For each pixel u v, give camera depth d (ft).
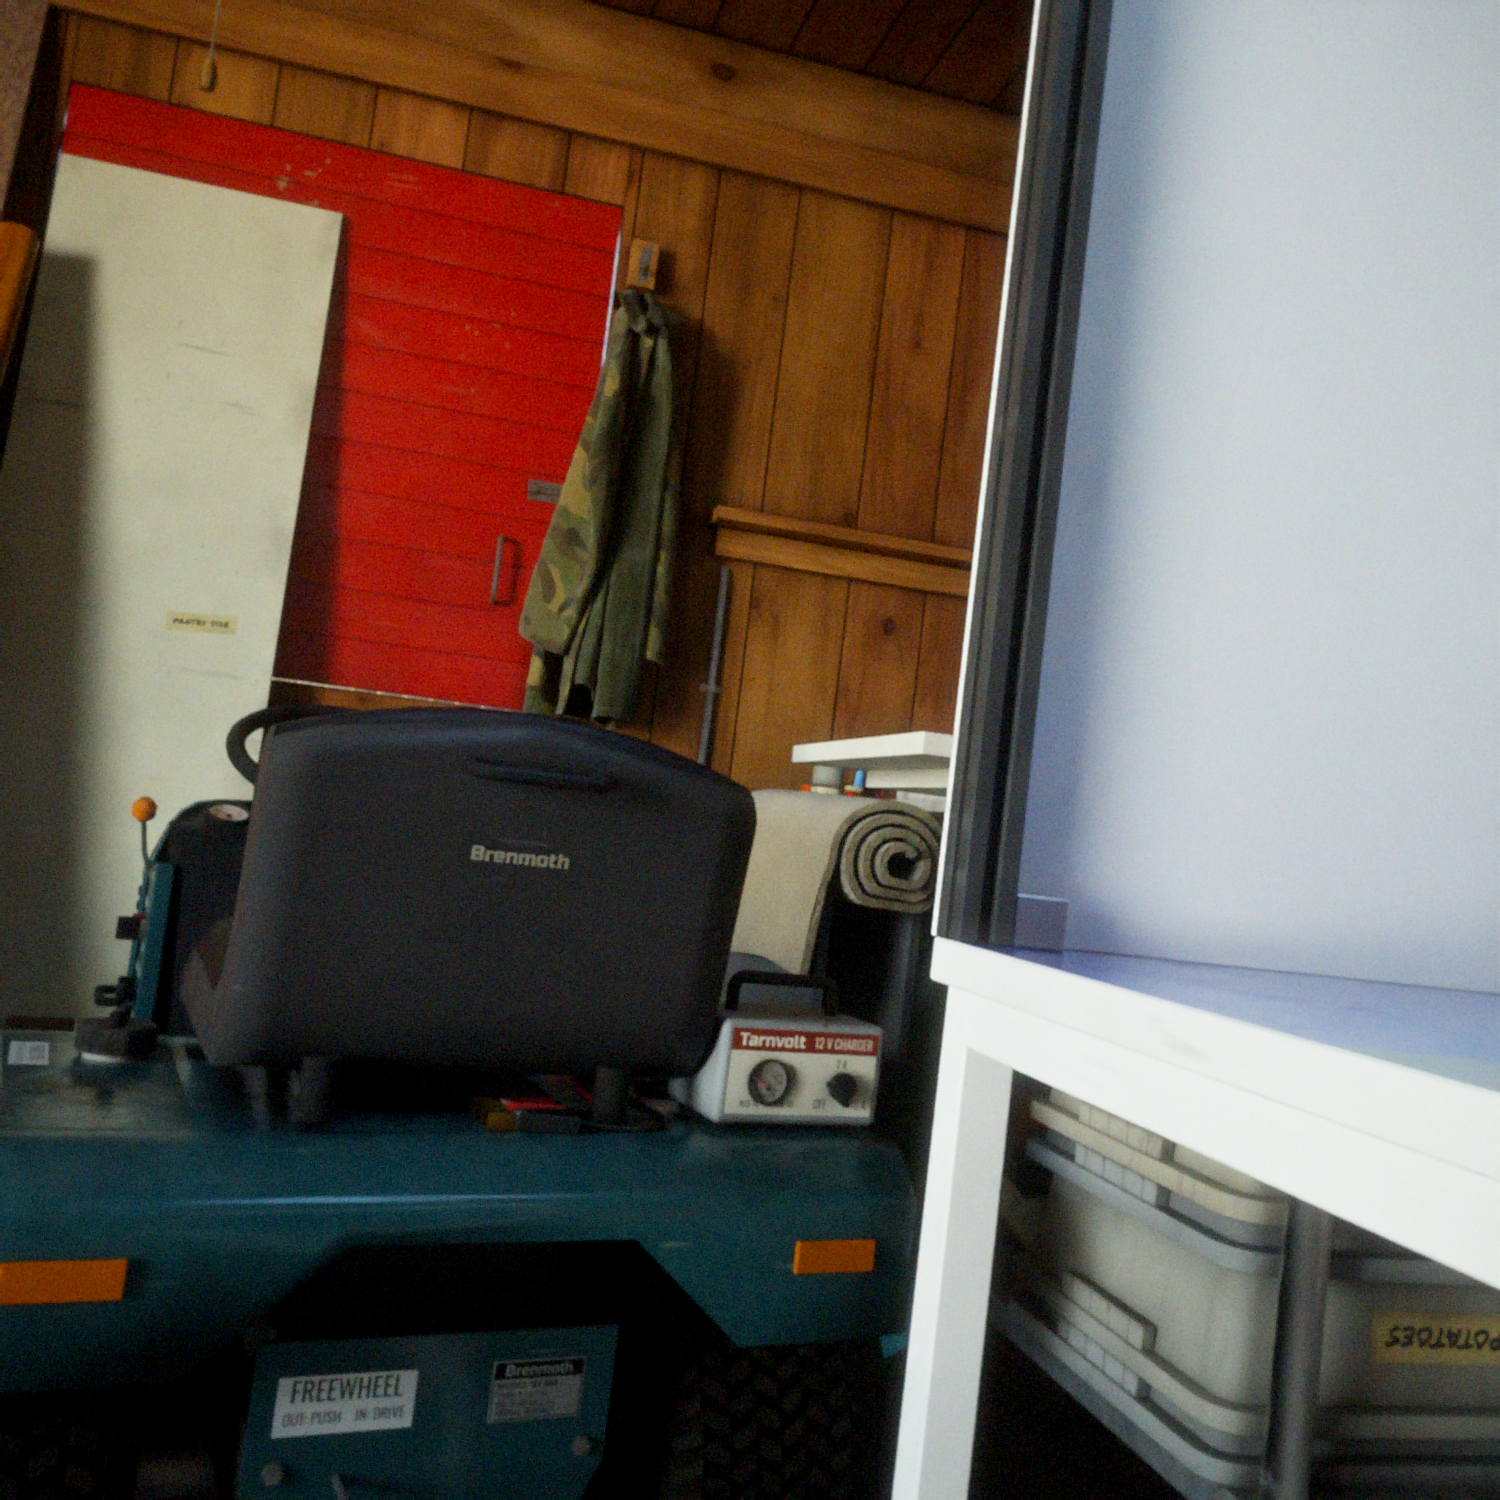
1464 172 3.597
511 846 4.162
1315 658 3.439
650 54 10.380
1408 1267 4.331
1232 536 3.390
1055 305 3.175
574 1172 4.080
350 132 9.804
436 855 4.064
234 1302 3.561
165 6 9.461
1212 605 3.370
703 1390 4.622
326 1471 3.993
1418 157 3.563
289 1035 4.009
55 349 9.102
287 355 9.491
